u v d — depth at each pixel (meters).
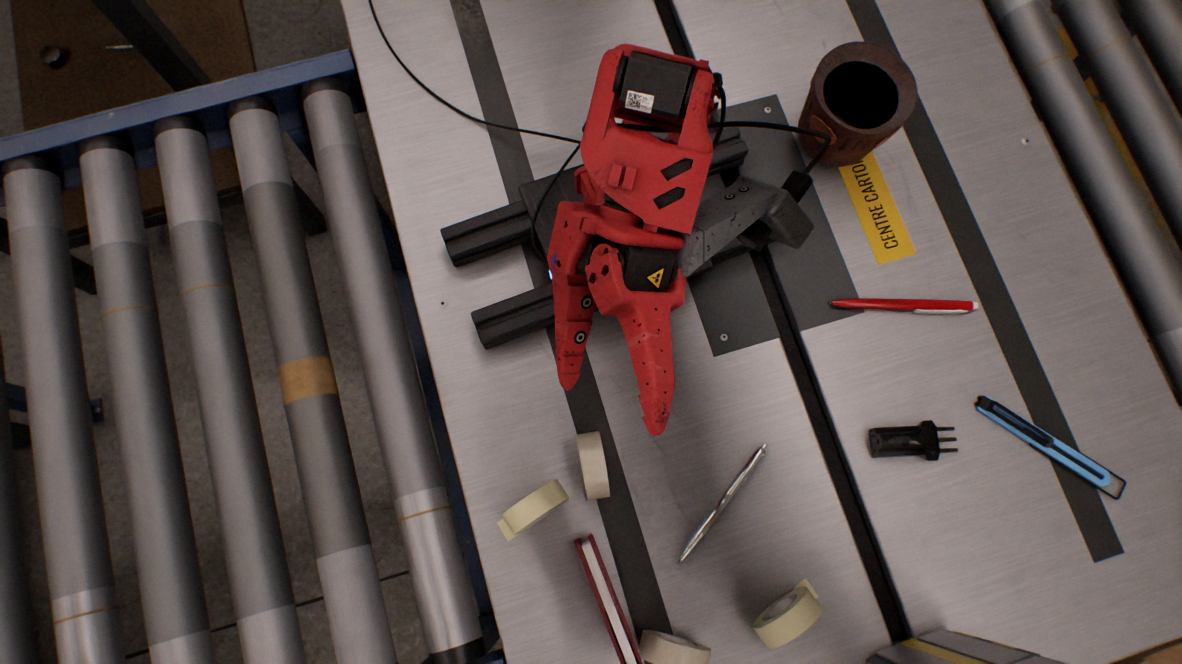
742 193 0.386
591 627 0.628
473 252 0.685
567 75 0.759
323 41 1.768
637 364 0.355
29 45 1.463
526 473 0.659
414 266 0.705
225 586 1.461
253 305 1.604
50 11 1.483
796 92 0.758
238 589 0.633
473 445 0.664
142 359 0.685
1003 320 0.700
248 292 1.611
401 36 0.767
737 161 0.724
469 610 0.641
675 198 0.359
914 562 0.645
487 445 0.665
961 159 0.742
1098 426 0.677
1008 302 0.705
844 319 0.698
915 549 0.647
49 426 0.663
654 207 0.359
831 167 0.737
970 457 0.668
